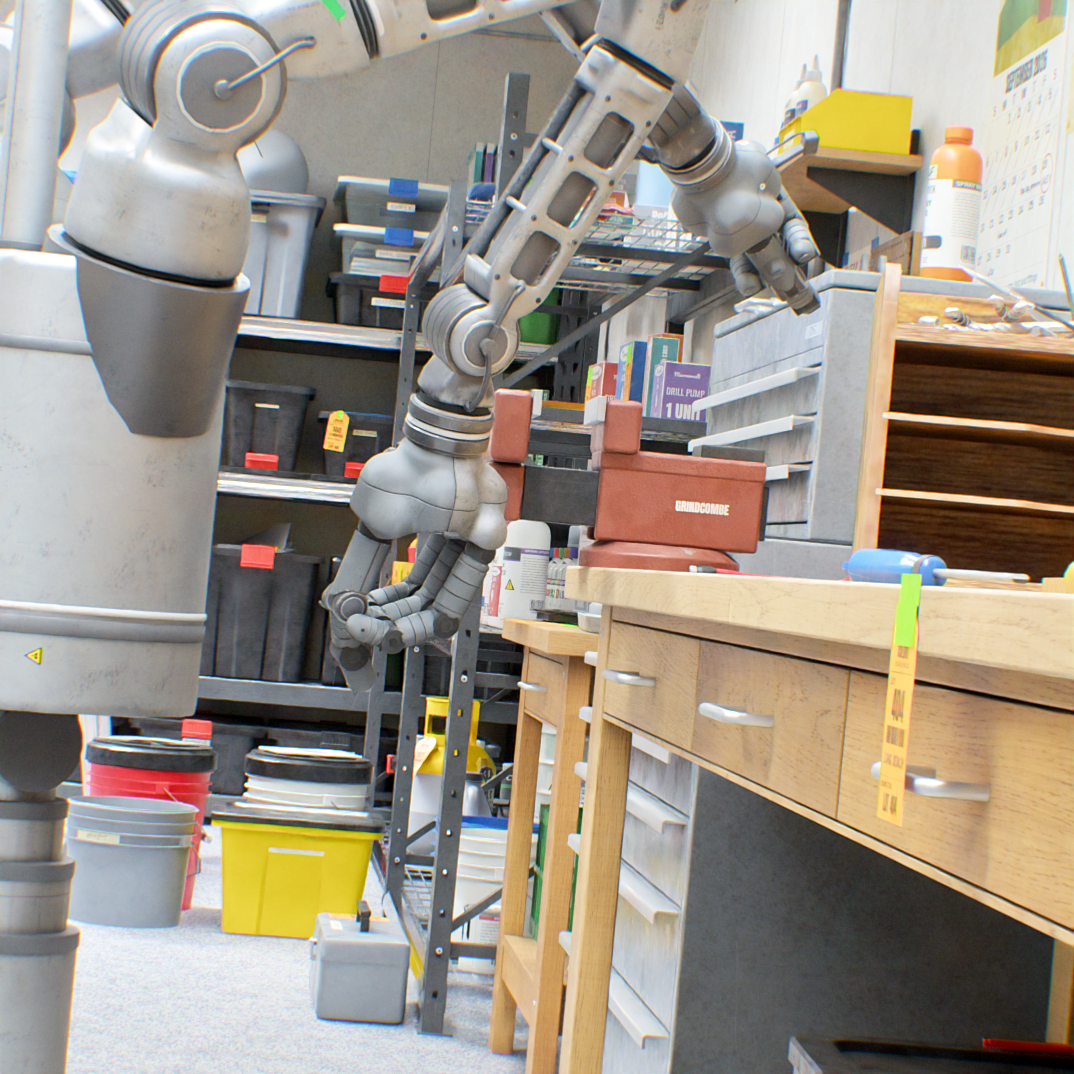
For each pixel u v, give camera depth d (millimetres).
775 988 3544
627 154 2810
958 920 3567
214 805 6913
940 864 1698
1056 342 2393
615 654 3269
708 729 2577
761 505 3254
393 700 9390
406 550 10020
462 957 5848
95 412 2641
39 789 2739
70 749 2756
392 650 2899
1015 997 3574
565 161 2790
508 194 2851
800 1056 2340
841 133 4831
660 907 3606
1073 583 1796
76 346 2631
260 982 6083
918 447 2634
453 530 2861
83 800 6951
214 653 9361
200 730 9320
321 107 9990
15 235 2753
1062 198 3982
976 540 2629
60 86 2770
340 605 2896
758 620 2129
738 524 3231
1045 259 4034
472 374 2836
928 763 1751
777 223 3391
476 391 2845
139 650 2681
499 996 5448
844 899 3553
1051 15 4123
